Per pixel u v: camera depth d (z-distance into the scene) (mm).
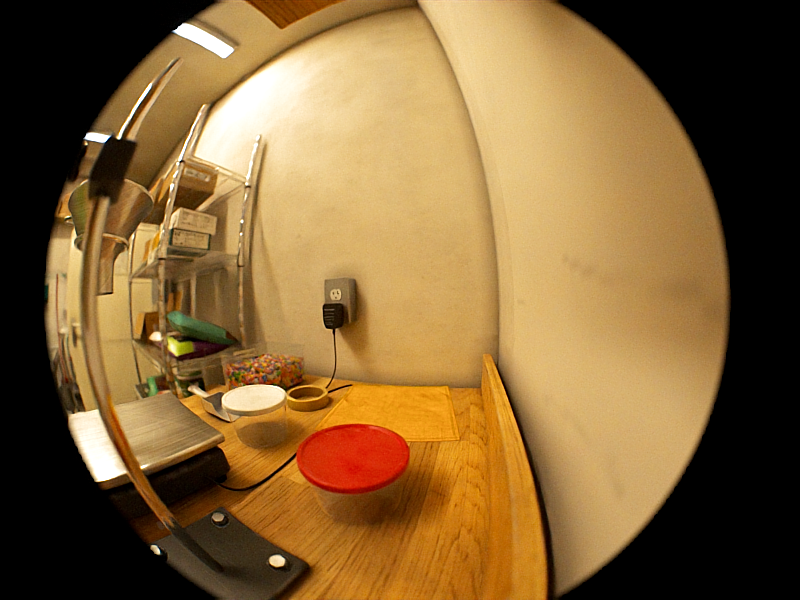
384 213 596
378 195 601
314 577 75
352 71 625
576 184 99
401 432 345
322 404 441
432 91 533
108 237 95
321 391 489
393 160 584
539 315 212
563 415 126
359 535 137
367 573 88
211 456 168
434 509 171
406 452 192
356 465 176
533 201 194
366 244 614
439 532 136
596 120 52
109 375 687
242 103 882
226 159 871
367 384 585
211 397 358
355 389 538
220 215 855
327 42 680
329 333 658
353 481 153
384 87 584
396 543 126
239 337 803
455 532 132
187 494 112
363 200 615
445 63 506
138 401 181
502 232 397
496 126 260
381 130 593
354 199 624
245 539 92
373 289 611
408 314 583
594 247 94
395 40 558
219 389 471
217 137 946
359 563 100
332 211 647
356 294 627
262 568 64
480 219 518
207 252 625
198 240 585
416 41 529
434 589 64
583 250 108
